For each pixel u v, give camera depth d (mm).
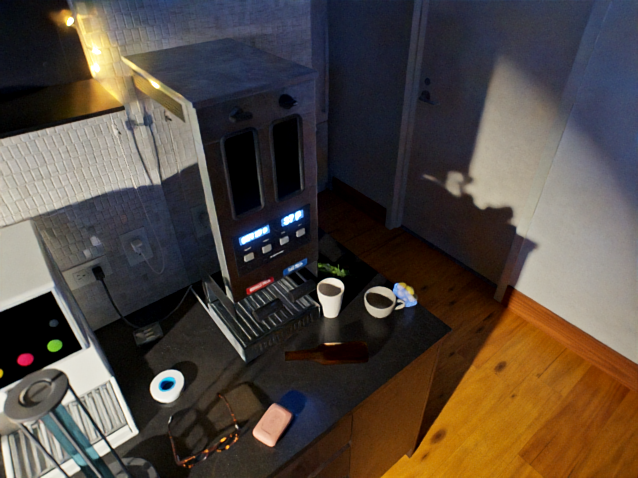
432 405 1961
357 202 3224
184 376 1114
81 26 868
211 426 1005
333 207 3284
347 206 3295
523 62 1930
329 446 1118
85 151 989
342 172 3259
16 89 845
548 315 2230
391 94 2534
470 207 2512
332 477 1254
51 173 965
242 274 956
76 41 870
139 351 1178
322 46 2729
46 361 756
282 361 1152
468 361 2153
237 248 908
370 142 2860
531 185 2139
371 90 2656
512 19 1894
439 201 2694
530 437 1839
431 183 2688
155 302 1328
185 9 979
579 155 1803
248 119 739
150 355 1168
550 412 1930
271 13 1120
